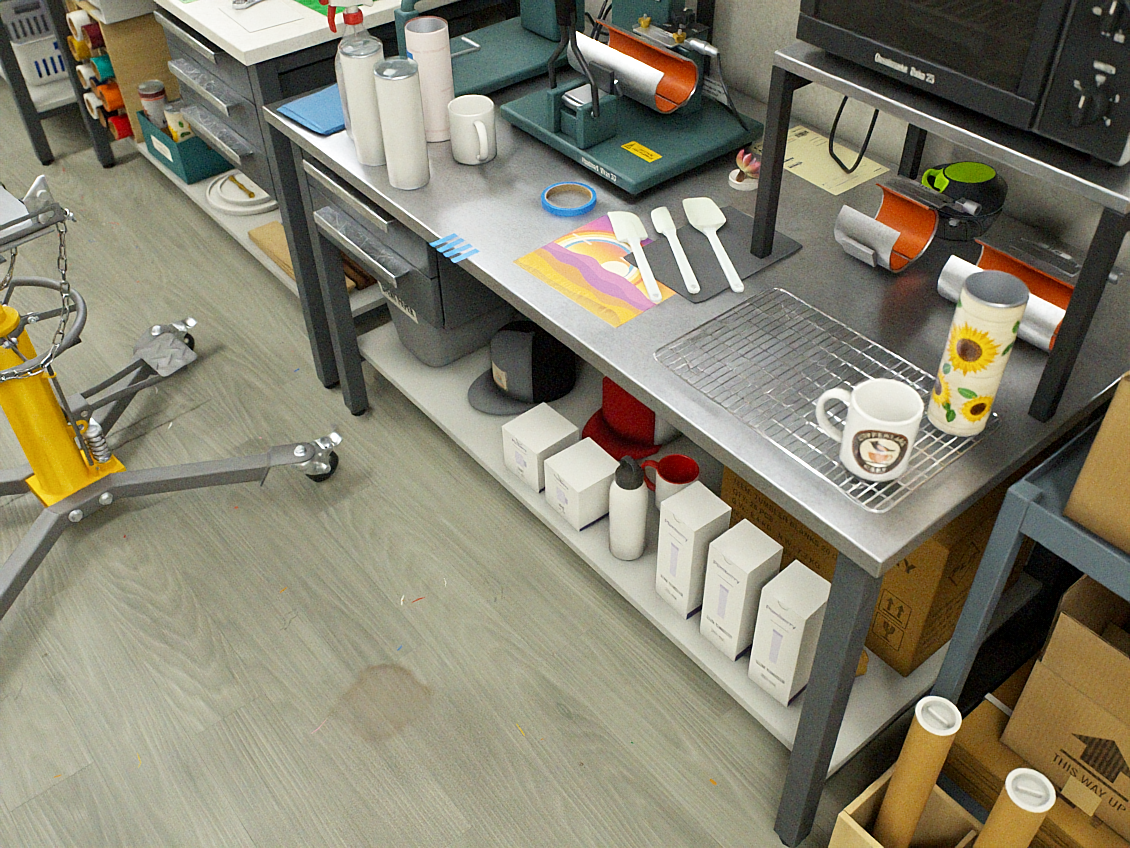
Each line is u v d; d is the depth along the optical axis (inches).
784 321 61.18
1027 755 63.03
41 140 138.65
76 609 86.36
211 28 84.18
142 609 86.23
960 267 59.69
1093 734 58.06
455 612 85.41
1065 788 61.63
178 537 91.92
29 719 78.90
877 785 62.77
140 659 82.66
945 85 50.34
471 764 75.49
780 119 59.51
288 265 106.67
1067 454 52.74
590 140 73.32
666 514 70.57
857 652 56.45
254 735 77.53
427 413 92.07
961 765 65.20
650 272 64.14
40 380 84.47
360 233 81.14
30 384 83.64
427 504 94.27
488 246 67.54
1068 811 61.27
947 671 59.32
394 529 92.14
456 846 71.08
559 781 74.40
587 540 80.39
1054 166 47.87
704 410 55.64
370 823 72.38
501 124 79.78
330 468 95.59
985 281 49.81
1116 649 53.45
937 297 62.62
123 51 121.87
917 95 53.33
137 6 118.37
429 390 93.63
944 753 55.57
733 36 81.63
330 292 92.76
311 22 84.74
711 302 62.67
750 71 81.83
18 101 134.44
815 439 53.86
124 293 119.05
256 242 110.94
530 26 88.41
